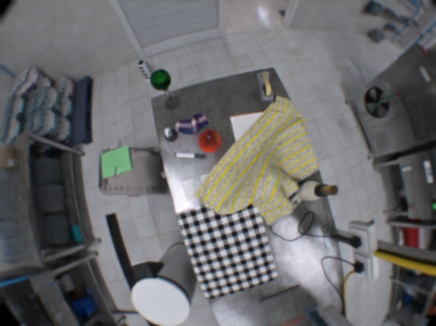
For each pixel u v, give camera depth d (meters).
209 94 0.790
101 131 1.594
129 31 1.317
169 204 1.464
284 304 0.601
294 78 1.726
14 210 0.643
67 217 1.201
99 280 1.281
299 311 0.589
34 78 0.986
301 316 0.581
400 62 0.790
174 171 0.719
